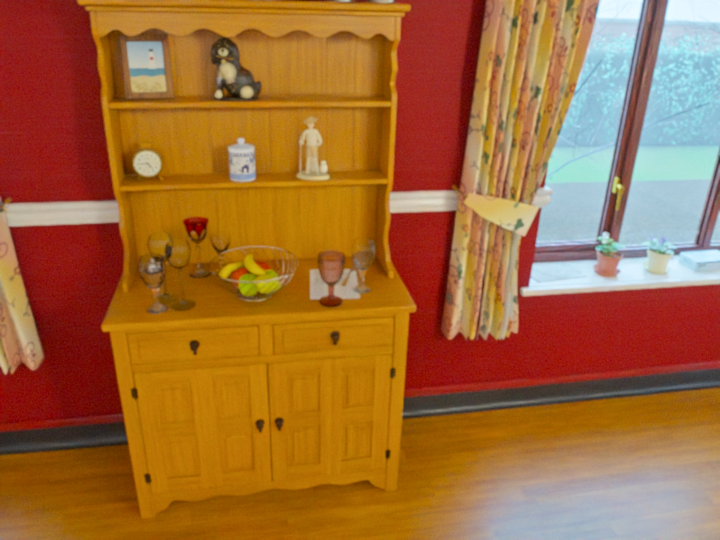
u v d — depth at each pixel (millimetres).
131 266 2114
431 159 2316
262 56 2020
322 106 1986
